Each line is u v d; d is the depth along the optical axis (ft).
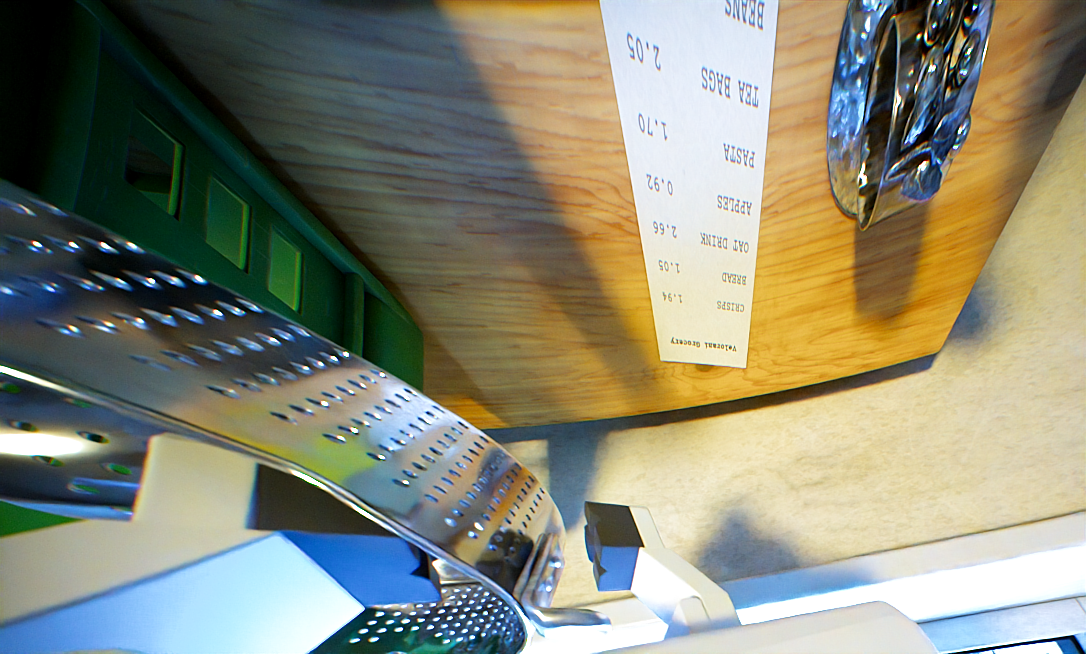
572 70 0.605
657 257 0.754
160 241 0.535
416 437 0.196
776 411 1.172
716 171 0.683
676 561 0.242
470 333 0.841
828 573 0.813
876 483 1.051
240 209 0.687
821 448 1.109
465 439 0.219
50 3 0.557
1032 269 1.280
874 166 0.678
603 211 0.702
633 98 0.623
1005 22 0.661
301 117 0.640
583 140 0.645
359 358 0.203
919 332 0.995
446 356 0.879
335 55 0.603
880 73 0.620
